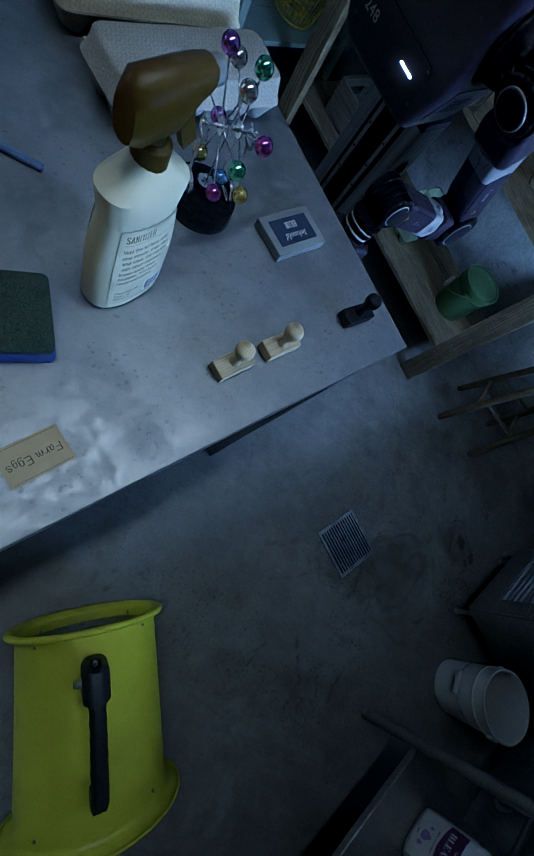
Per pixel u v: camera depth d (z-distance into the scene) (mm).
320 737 1421
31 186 503
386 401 1921
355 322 658
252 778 1299
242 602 1414
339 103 1836
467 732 1685
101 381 485
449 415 1990
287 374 601
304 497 1614
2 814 1039
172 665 1275
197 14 623
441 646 1730
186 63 292
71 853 776
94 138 556
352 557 1639
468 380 2217
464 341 1708
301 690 1431
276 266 640
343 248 714
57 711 823
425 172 2051
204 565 1388
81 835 786
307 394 608
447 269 2028
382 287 2094
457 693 1547
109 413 480
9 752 1068
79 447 458
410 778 1265
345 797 1411
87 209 528
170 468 1415
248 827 1263
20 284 440
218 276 590
